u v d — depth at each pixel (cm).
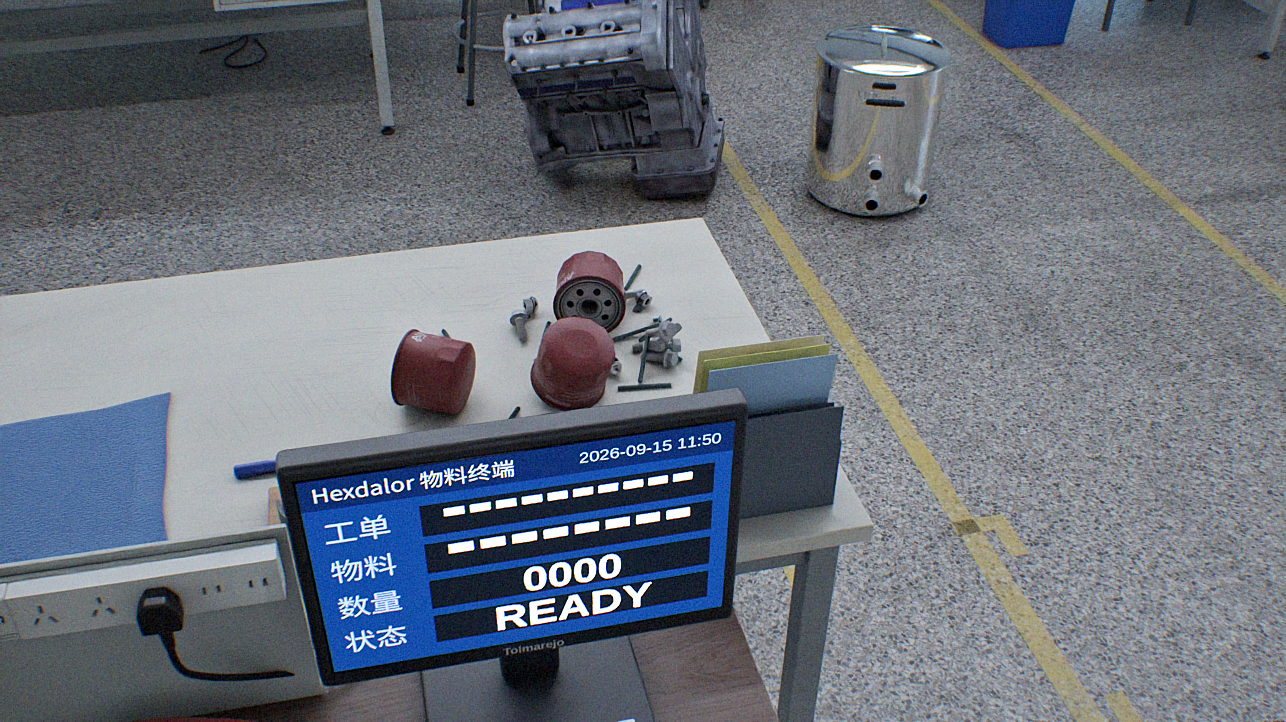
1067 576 243.8
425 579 109.5
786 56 457.3
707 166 356.6
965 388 293.5
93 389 164.6
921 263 339.4
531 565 111.6
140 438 155.7
